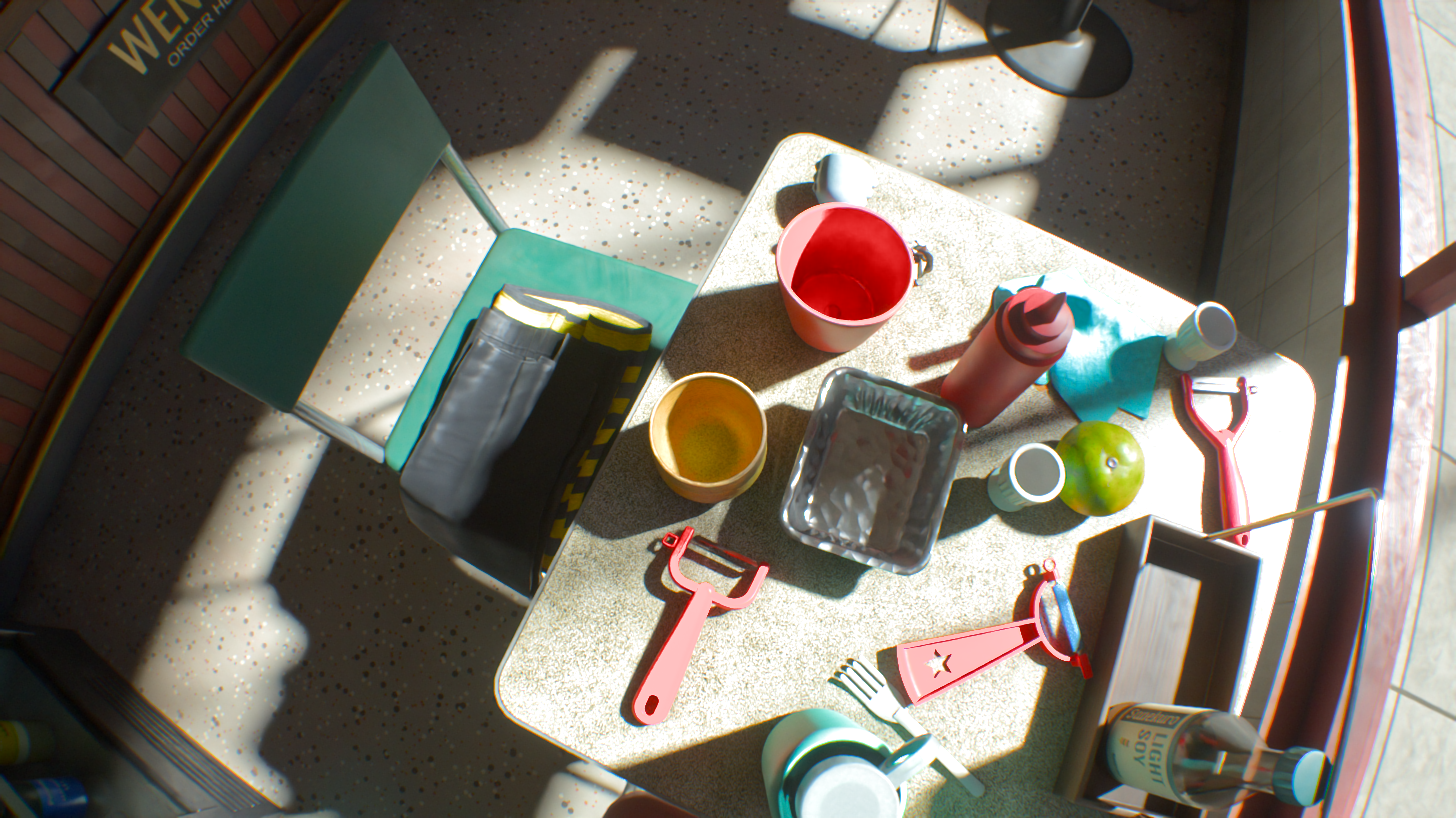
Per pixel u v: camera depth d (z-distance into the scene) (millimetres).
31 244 1079
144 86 1170
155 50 1151
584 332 921
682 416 612
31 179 1020
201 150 1403
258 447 1407
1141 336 636
